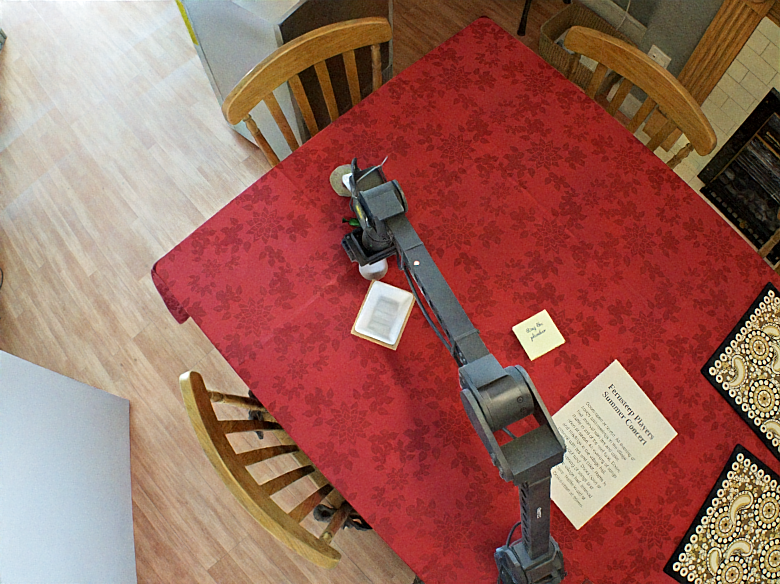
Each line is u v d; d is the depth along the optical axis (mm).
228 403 1261
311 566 1749
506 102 1407
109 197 2161
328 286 1256
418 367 1201
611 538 1086
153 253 2085
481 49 1461
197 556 1752
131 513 1782
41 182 2189
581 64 2193
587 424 1159
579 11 2318
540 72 1439
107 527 1593
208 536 1774
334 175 1274
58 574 1264
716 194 2055
